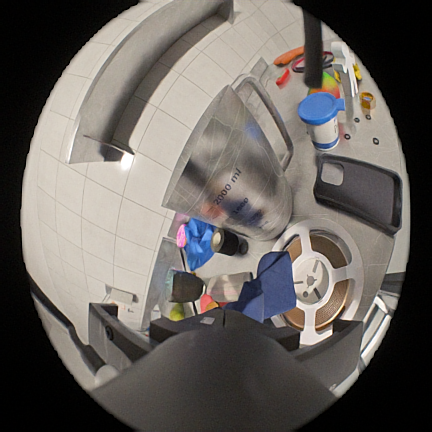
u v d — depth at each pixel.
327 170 0.120
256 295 0.151
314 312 0.081
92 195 0.329
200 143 0.063
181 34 0.187
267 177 0.101
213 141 0.066
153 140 0.401
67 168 0.202
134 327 0.709
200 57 0.304
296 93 0.193
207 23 0.186
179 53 0.259
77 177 0.255
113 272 0.488
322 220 0.109
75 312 0.337
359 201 0.067
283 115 0.228
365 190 0.059
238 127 0.070
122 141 0.335
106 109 0.177
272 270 0.148
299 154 0.173
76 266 0.333
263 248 0.195
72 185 0.245
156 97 0.328
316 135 0.115
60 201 0.210
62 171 0.184
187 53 0.272
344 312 0.052
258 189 0.101
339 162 0.097
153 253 0.579
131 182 0.417
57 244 0.223
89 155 0.198
